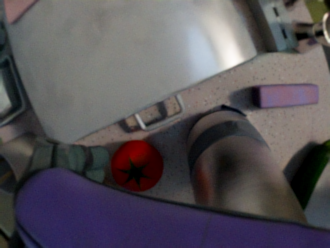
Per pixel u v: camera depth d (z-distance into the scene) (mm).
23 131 243
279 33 180
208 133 185
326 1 782
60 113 143
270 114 235
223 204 109
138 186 210
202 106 233
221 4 129
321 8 802
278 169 127
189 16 124
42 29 124
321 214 285
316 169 218
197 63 132
